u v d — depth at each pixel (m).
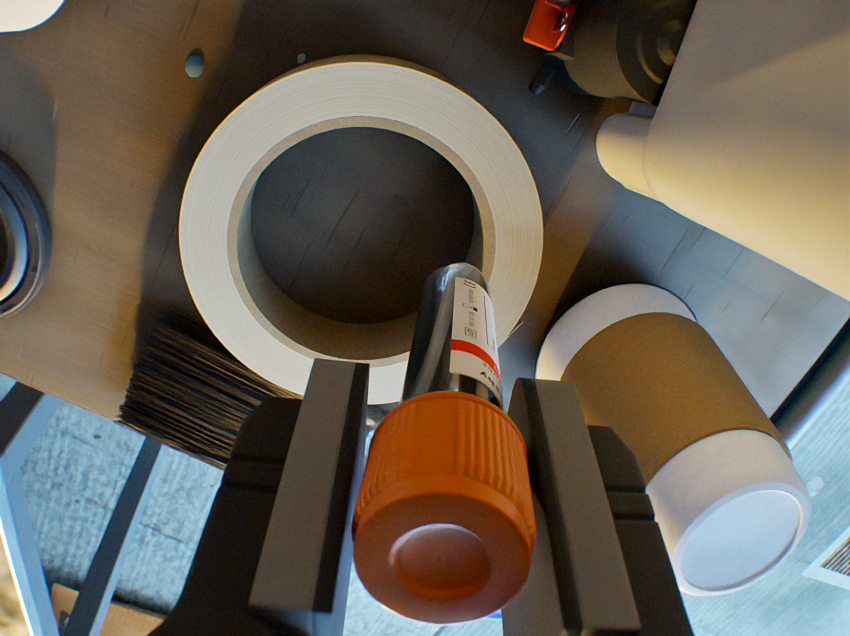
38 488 1.414
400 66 0.168
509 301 0.204
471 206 0.214
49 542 1.504
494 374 0.081
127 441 1.358
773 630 1.913
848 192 0.064
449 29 0.187
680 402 0.163
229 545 0.056
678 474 0.150
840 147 0.065
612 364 0.187
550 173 0.210
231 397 0.228
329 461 0.061
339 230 0.215
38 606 0.486
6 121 0.188
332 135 0.200
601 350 0.194
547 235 0.221
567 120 0.202
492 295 0.202
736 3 0.092
